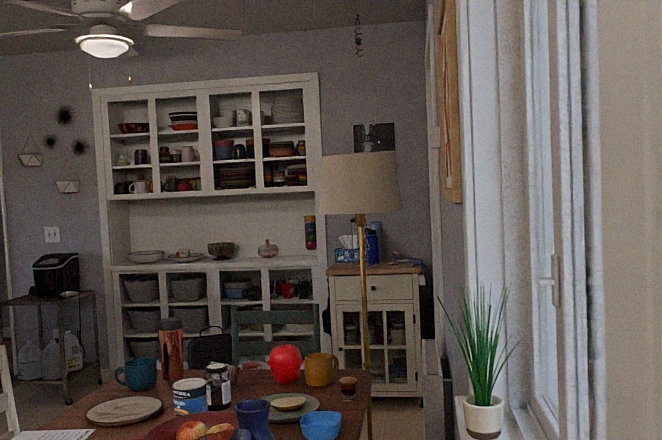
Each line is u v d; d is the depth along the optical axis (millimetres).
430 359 2270
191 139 4554
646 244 231
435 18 2355
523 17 989
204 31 2981
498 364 1074
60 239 4434
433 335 4085
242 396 1808
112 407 1739
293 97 4205
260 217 4516
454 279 1778
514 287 1054
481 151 1056
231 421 1477
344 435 1490
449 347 2259
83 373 4182
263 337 4564
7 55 4400
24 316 4511
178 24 3803
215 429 1382
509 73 1035
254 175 4501
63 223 4423
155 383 1972
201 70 4208
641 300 238
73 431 1594
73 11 2718
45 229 4441
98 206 4376
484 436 957
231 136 4509
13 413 1963
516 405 1066
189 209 4592
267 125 4181
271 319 2444
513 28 1029
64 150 4388
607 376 286
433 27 2541
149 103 4272
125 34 3980
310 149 4127
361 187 2271
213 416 1490
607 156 273
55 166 4406
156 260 4446
